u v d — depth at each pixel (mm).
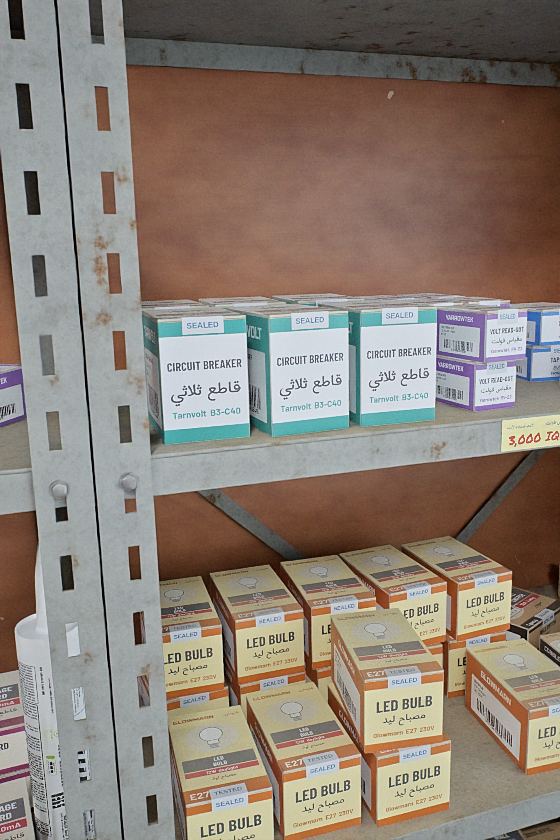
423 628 852
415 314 600
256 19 776
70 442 514
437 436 610
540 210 1052
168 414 560
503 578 873
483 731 822
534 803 723
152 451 546
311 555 1042
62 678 544
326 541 1045
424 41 873
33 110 467
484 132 1002
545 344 778
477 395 649
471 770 761
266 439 573
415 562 906
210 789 637
